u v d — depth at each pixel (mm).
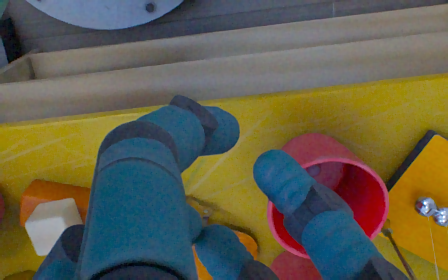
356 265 131
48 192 511
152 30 1017
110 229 78
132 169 93
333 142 471
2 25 966
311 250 145
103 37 1023
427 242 539
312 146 455
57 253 120
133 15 959
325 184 525
